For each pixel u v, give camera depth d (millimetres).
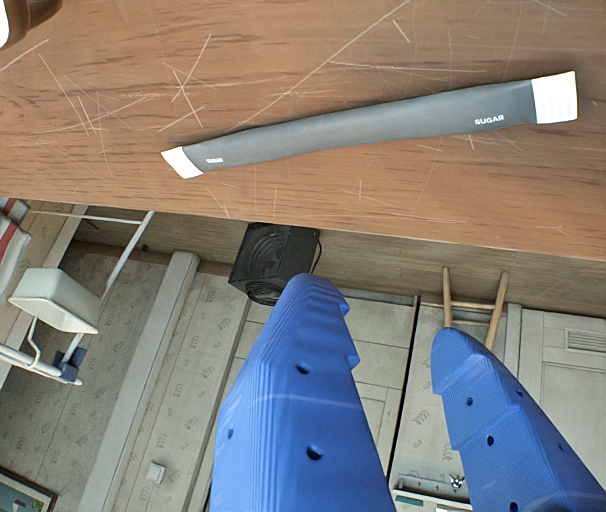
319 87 104
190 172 139
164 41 101
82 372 2353
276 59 99
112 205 189
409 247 1860
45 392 2338
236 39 97
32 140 157
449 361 75
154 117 129
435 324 2118
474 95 87
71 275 2708
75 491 2029
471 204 128
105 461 2010
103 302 2552
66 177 177
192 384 2225
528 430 60
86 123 139
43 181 185
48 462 2131
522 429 60
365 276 2211
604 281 1687
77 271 2712
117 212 2282
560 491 52
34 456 2162
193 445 2069
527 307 2065
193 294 2485
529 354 1949
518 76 86
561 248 134
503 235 137
